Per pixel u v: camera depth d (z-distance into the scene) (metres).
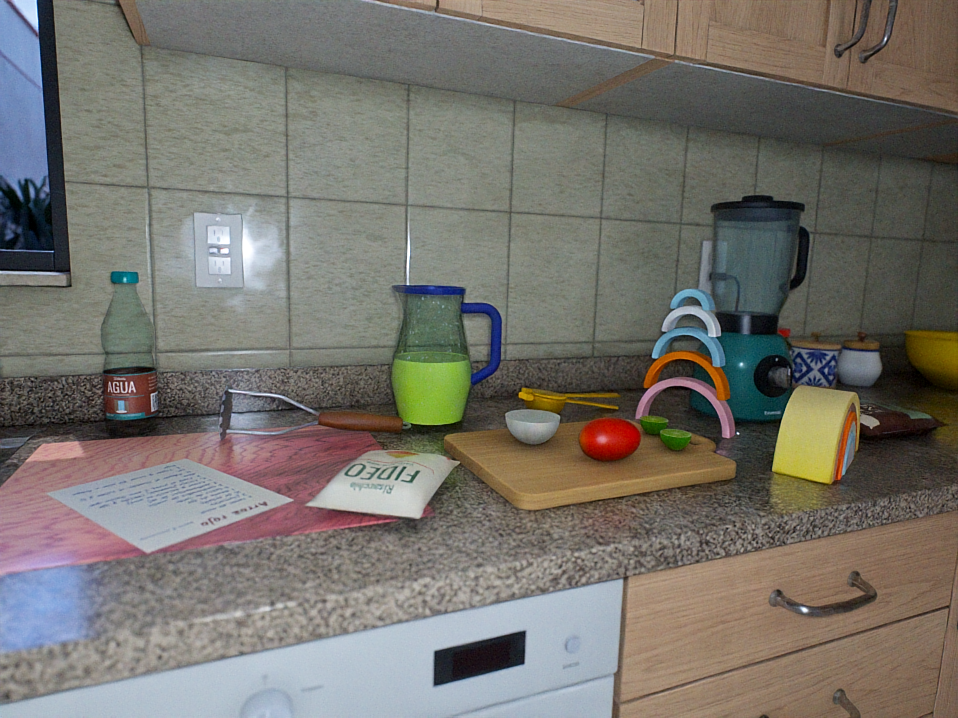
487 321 1.156
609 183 1.215
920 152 1.463
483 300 1.147
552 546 0.554
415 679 0.524
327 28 0.794
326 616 0.462
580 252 1.212
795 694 0.730
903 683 0.814
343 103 1.001
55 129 0.900
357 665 0.501
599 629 0.595
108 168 0.889
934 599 0.814
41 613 0.427
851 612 0.749
